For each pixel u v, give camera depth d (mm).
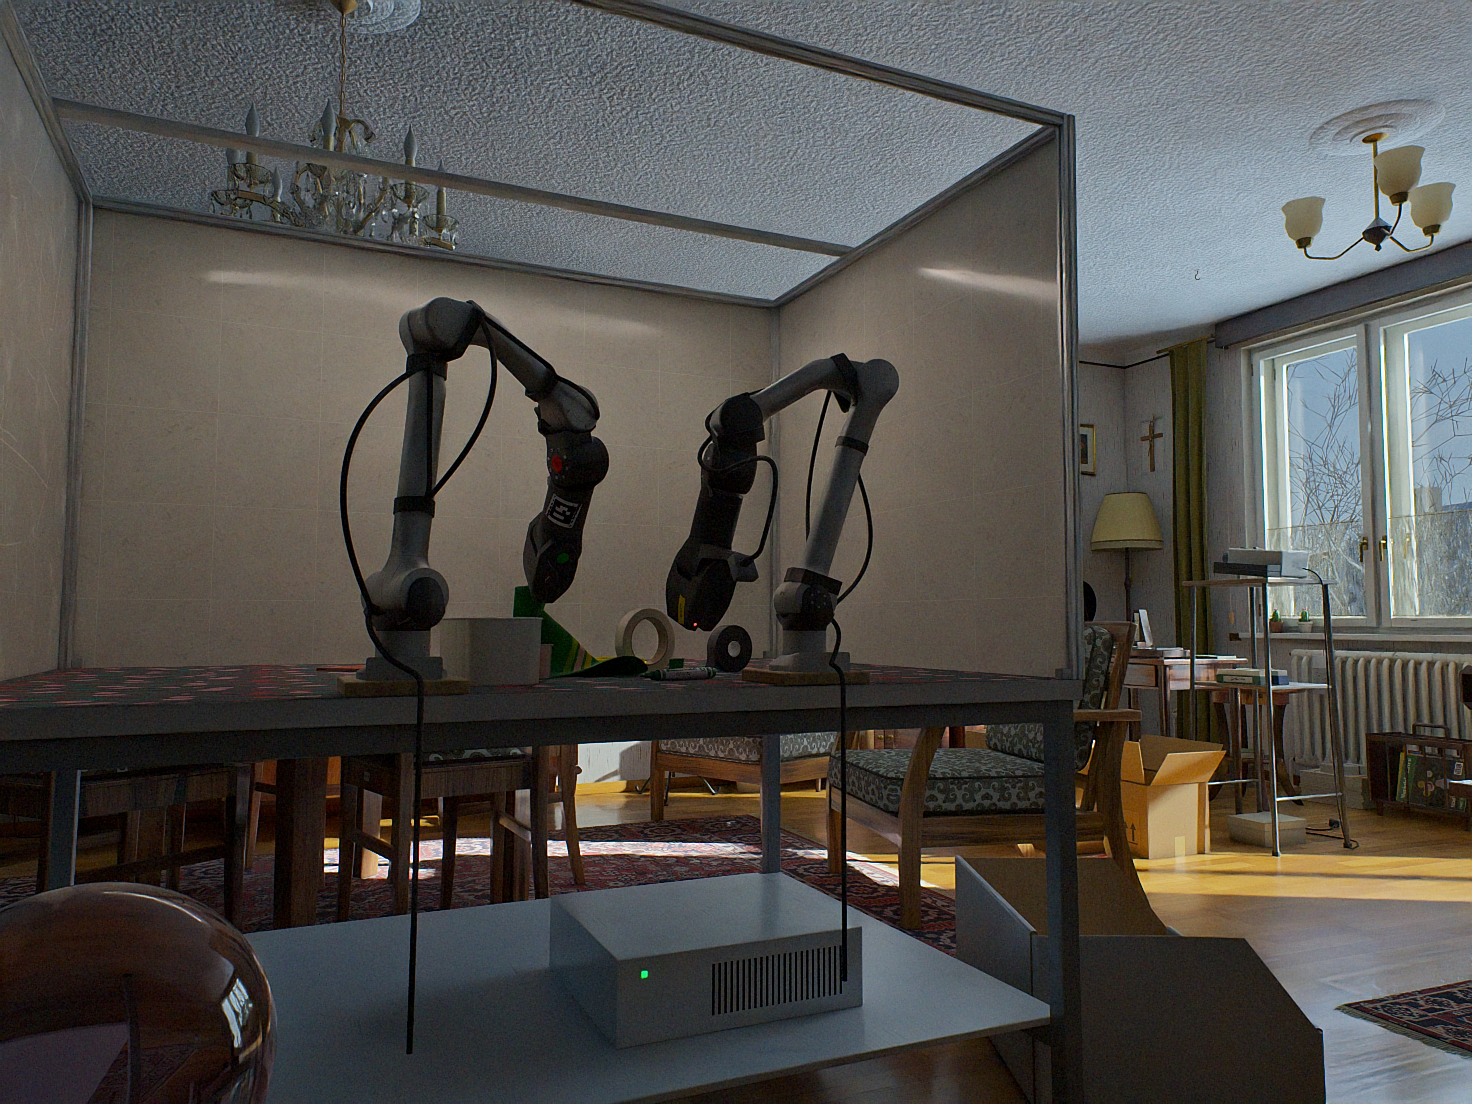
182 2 2946
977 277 1923
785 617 1515
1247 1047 1808
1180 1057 1806
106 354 2057
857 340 2313
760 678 1499
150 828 2853
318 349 2220
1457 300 4902
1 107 1467
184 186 4168
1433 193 3655
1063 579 1659
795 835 4082
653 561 2507
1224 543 5976
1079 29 3048
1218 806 4841
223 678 1615
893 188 4136
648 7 1402
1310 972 2542
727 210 4357
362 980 1781
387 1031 1560
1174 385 6204
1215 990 1815
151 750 1110
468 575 2321
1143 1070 1803
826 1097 1849
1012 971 1933
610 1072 1416
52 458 1858
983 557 1878
